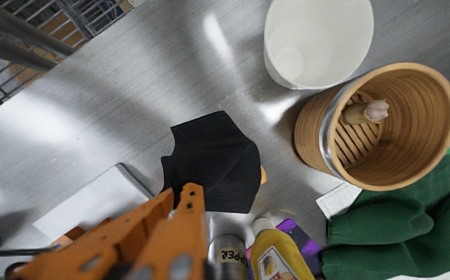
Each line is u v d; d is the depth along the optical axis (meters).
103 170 0.171
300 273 0.107
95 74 0.152
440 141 0.125
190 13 0.147
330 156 0.118
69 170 0.168
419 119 0.137
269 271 0.124
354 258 0.186
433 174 0.196
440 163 0.193
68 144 0.163
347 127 0.168
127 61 0.152
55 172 0.167
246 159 0.129
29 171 0.165
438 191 0.201
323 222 0.203
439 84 0.113
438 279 0.271
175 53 0.153
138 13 0.145
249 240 0.201
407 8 0.159
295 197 0.193
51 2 0.300
